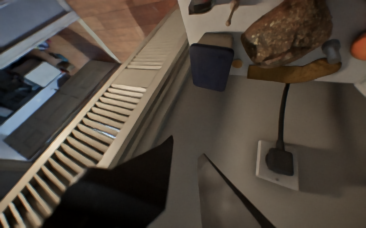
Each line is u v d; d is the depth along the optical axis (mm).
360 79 341
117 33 1757
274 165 333
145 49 769
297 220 315
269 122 464
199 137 501
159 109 573
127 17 1466
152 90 528
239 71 467
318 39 247
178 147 500
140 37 1670
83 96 2090
